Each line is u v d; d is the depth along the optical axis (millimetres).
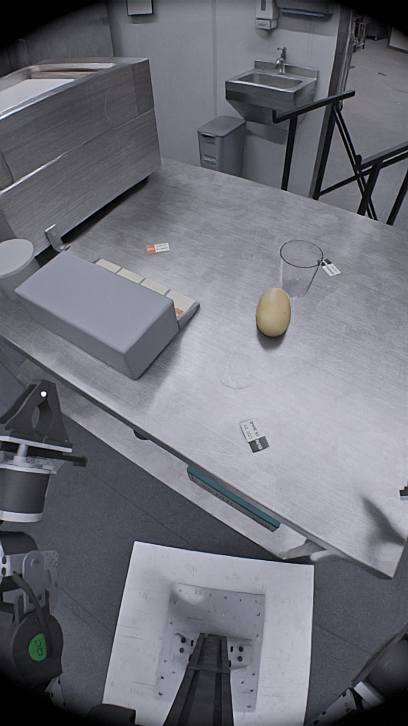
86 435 1444
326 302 645
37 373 1393
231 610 697
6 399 1549
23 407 334
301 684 613
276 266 706
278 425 503
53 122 600
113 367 556
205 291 667
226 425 505
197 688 326
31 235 684
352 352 577
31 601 275
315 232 773
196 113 2202
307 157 2043
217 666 460
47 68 783
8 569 274
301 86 1548
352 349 581
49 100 568
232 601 707
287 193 873
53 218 713
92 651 996
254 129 2084
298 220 801
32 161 605
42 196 663
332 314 627
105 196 813
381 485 449
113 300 539
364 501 438
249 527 1050
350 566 1140
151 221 807
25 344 599
